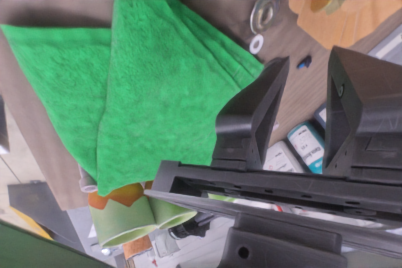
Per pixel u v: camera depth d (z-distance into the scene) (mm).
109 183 182
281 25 159
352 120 57
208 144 236
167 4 97
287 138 470
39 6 88
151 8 90
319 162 384
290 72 225
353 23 176
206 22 121
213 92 163
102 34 102
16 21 89
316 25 158
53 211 1249
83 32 96
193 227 778
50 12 92
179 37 110
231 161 73
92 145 160
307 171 490
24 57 92
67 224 1258
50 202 1265
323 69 253
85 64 106
